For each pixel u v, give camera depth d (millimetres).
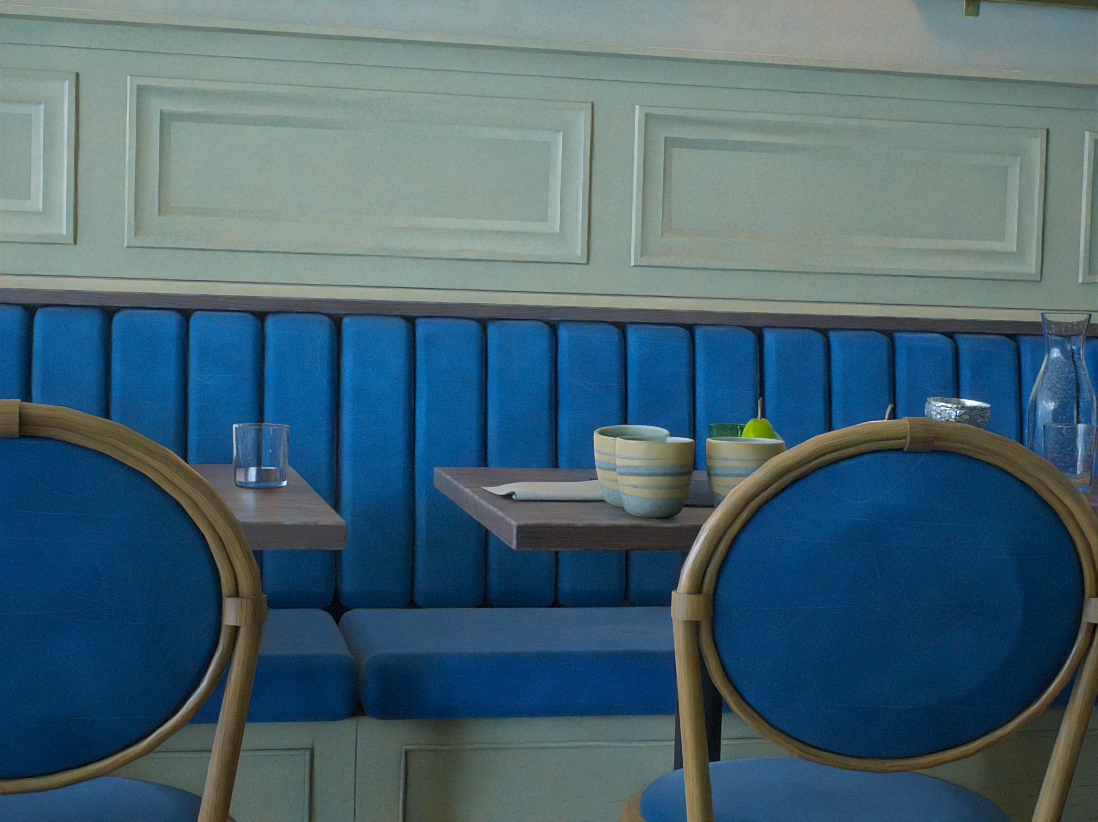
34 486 1344
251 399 2844
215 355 2836
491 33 3019
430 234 3007
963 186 3223
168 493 1378
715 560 1489
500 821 2572
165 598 1386
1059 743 1577
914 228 3206
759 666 1513
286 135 2952
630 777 2612
